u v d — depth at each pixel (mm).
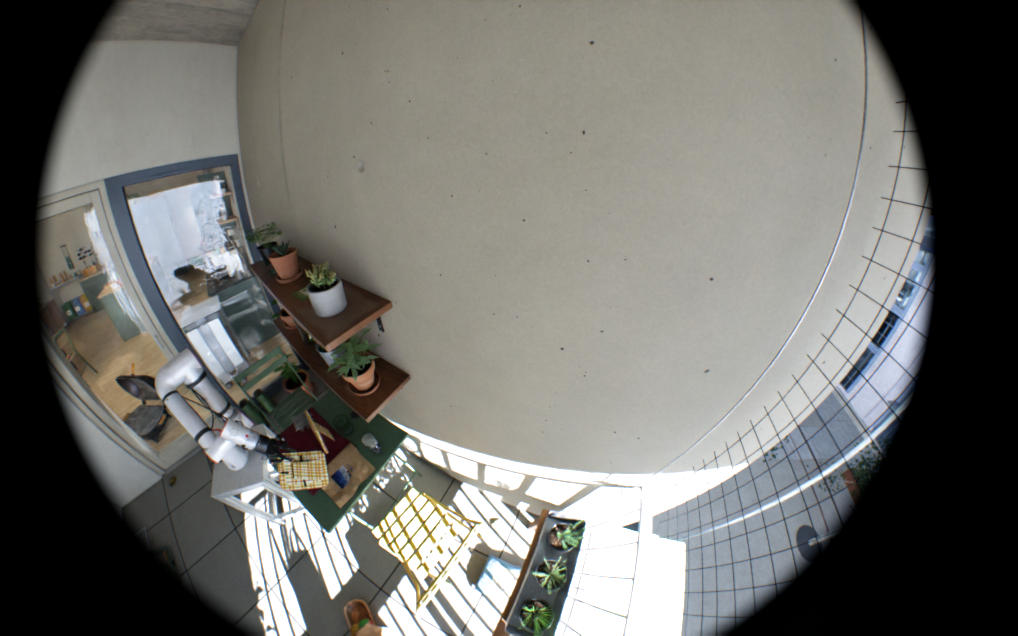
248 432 469
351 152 474
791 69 93
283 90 555
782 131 131
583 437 460
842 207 100
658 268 275
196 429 352
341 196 548
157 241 2525
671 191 236
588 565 564
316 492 545
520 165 319
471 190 370
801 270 158
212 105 770
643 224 268
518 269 382
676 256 258
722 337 248
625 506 517
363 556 583
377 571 521
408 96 357
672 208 243
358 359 613
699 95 176
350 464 703
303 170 617
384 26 318
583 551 488
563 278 350
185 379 439
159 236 2563
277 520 555
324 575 410
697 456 321
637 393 352
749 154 167
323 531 648
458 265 438
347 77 404
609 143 254
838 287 120
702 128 190
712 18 124
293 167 651
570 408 442
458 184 377
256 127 776
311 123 521
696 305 260
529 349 432
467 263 426
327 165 538
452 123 341
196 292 2693
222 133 901
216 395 551
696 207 226
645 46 183
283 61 510
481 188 360
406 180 425
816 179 119
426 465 1221
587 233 309
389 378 692
